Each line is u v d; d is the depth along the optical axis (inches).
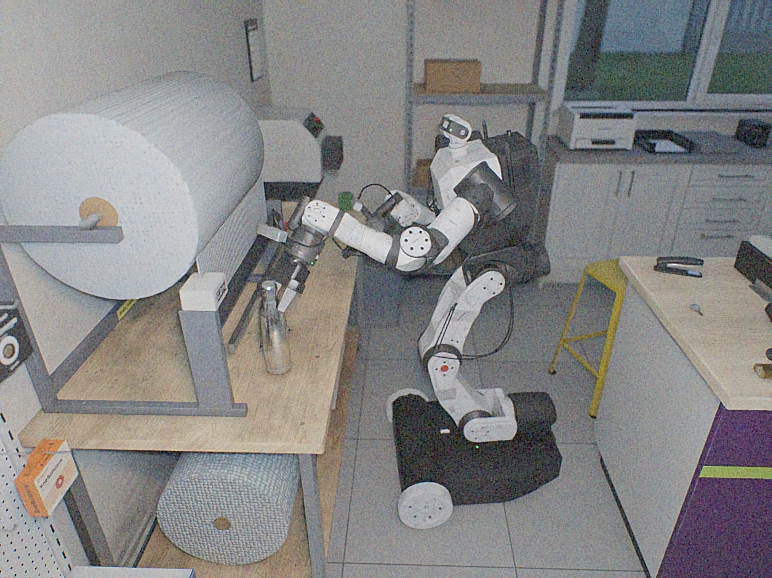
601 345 121.17
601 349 119.83
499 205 57.31
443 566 75.03
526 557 76.16
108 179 43.60
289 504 65.77
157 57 77.70
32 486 41.06
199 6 93.04
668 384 66.30
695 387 60.14
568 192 132.07
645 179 129.93
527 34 134.24
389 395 106.57
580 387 108.48
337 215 53.54
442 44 135.94
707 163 125.75
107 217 44.96
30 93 51.65
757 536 61.85
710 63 138.26
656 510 69.03
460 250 71.66
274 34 136.12
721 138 135.70
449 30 134.39
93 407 52.27
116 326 66.39
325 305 70.60
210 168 48.50
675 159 125.56
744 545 62.64
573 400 105.07
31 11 51.65
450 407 81.68
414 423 88.93
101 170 43.26
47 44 53.99
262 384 56.56
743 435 54.84
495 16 132.59
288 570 67.87
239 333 51.24
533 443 85.04
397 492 86.06
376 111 144.18
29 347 39.85
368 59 138.16
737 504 59.52
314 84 141.46
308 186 113.00
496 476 80.32
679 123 143.09
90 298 61.90
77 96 59.00
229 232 55.16
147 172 43.22
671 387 65.55
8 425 45.93
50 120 41.52
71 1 57.75
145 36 74.08
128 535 71.15
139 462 73.87
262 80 133.87
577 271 144.56
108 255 46.85
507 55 136.65
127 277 47.83
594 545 77.76
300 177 112.28
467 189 56.95
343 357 107.00
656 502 69.06
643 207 133.24
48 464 42.44
